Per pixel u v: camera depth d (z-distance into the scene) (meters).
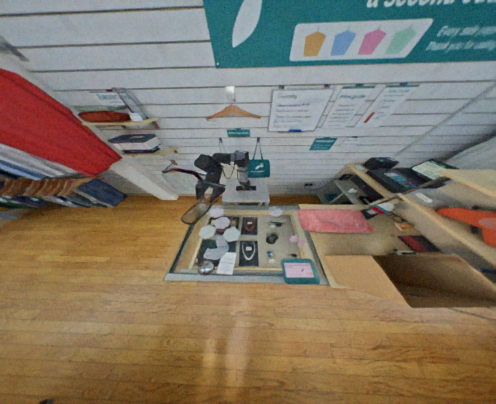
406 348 0.840
